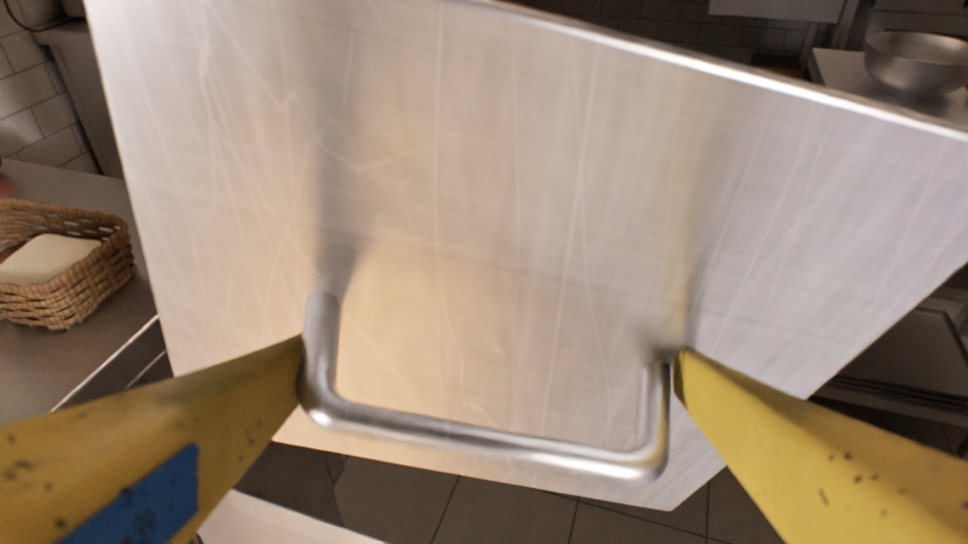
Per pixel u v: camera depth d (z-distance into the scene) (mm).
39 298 625
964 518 58
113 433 69
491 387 154
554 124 98
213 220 120
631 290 124
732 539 1373
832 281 118
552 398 156
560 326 135
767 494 91
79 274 643
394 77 94
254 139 105
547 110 96
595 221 112
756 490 95
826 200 104
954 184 99
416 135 102
